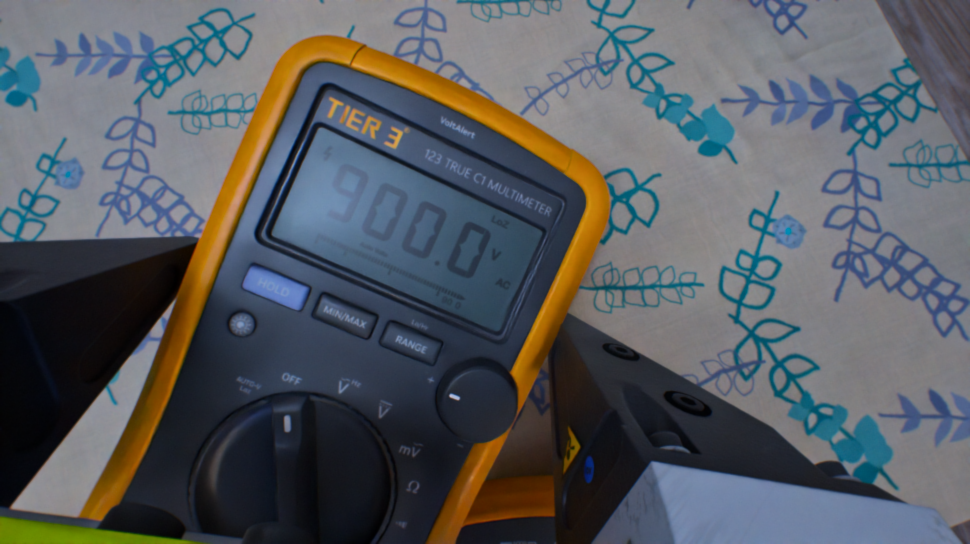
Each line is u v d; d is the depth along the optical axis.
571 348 0.099
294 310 0.100
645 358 0.101
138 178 0.238
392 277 0.104
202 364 0.098
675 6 0.238
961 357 0.211
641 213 0.225
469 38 0.240
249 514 0.103
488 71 0.237
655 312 0.219
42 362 0.071
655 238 0.223
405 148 0.103
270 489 0.103
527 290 0.108
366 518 0.106
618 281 0.221
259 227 0.099
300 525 0.096
